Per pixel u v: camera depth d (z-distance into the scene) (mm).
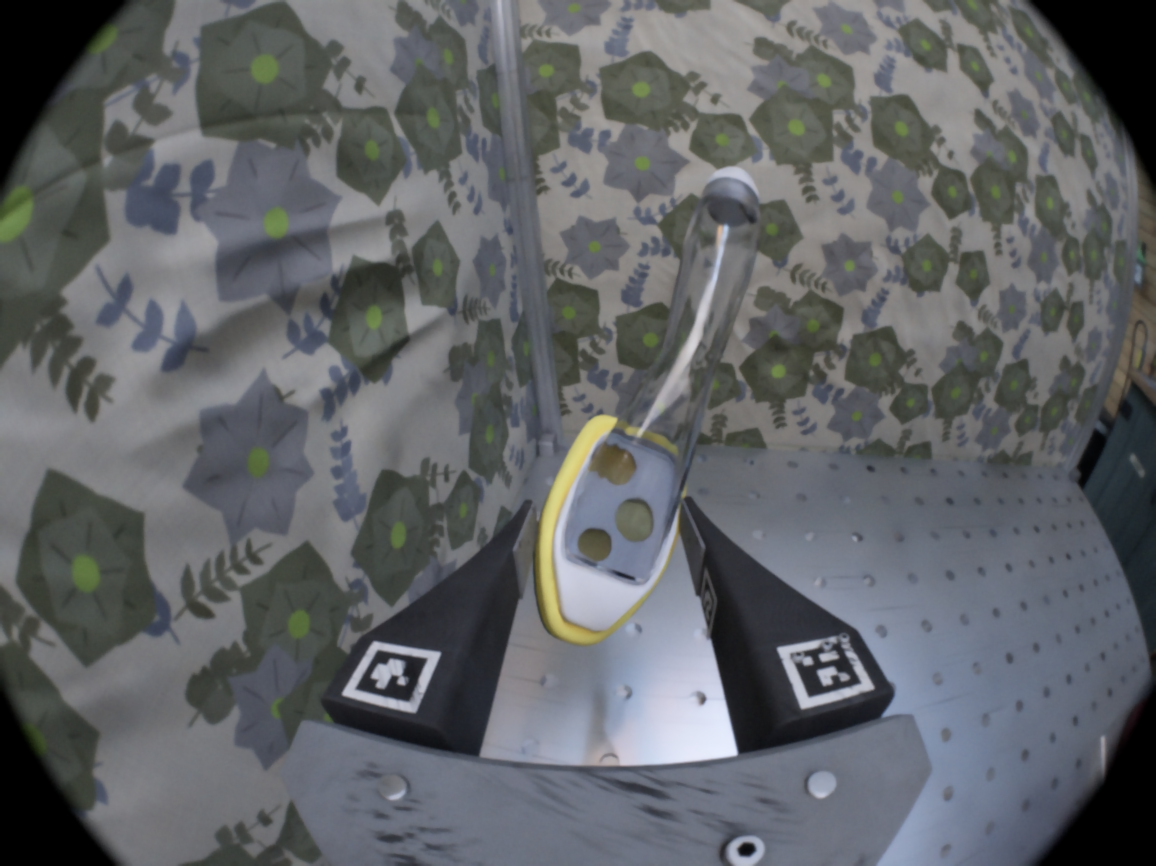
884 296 304
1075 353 224
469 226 260
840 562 302
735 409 417
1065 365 241
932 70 146
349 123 129
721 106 248
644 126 274
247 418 114
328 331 152
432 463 247
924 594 253
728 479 403
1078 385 240
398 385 207
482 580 112
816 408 393
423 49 156
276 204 108
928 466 377
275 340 123
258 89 76
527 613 301
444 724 65
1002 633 189
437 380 246
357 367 173
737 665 85
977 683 168
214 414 99
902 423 373
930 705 175
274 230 111
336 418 162
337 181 136
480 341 300
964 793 100
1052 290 207
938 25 104
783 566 310
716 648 105
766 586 100
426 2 137
